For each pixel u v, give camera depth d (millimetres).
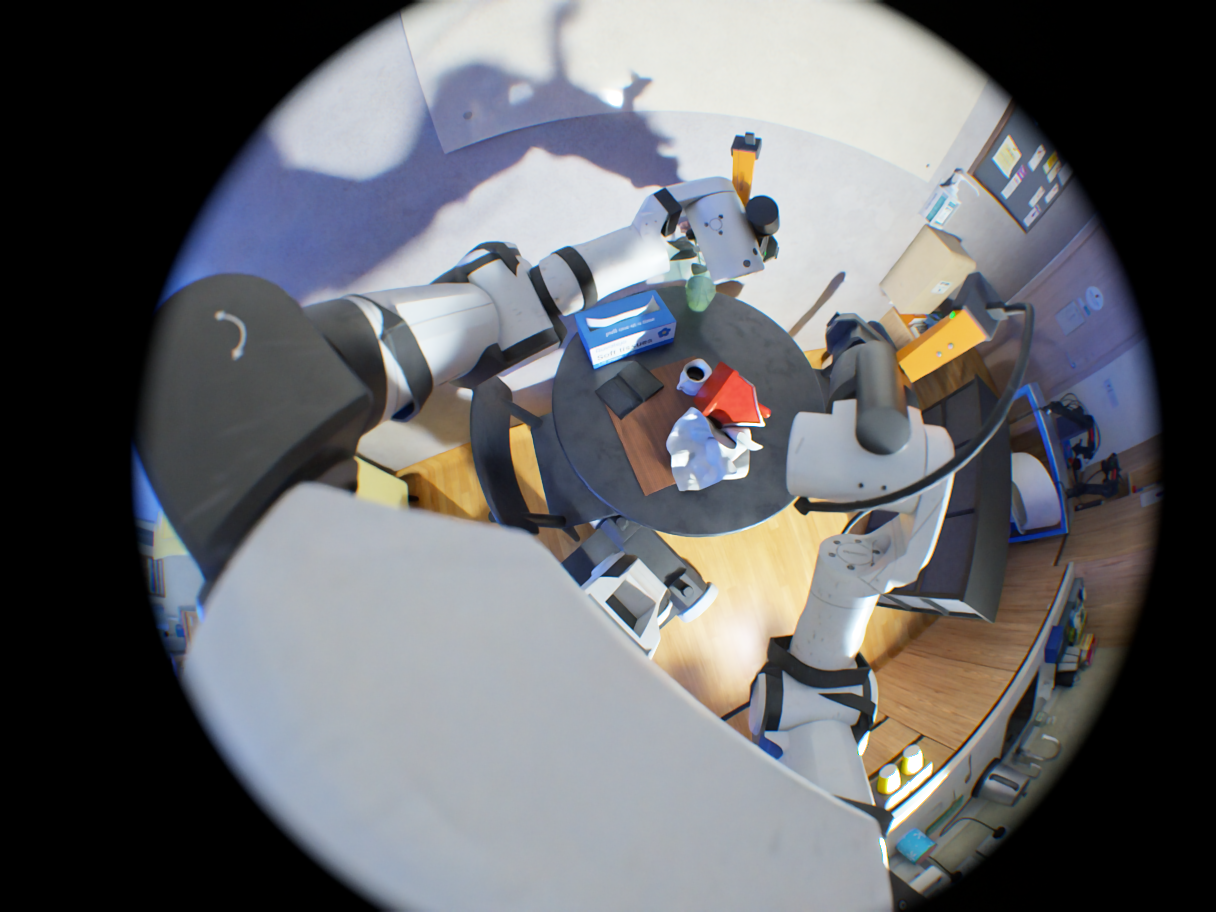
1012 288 1036
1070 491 621
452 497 1338
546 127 301
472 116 222
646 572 681
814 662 217
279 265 216
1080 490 537
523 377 1025
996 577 568
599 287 281
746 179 268
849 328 268
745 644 1210
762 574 1299
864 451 165
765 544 1337
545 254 593
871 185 493
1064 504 633
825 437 183
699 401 626
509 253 229
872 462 161
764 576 1297
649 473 641
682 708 54
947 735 426
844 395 212
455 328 182
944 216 496
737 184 278
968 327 118
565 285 266
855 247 765
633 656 59
